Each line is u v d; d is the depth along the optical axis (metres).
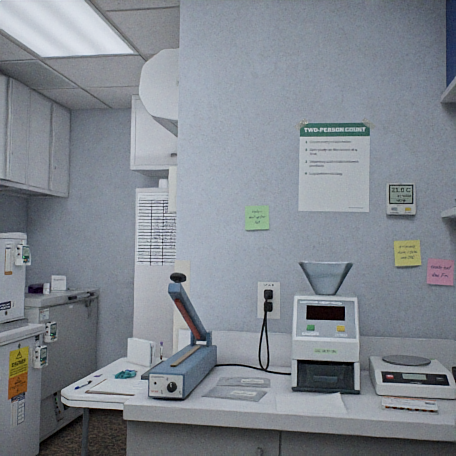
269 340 1.834
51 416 3.825
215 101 1.936
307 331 1.522
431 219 1.797
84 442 2.131
